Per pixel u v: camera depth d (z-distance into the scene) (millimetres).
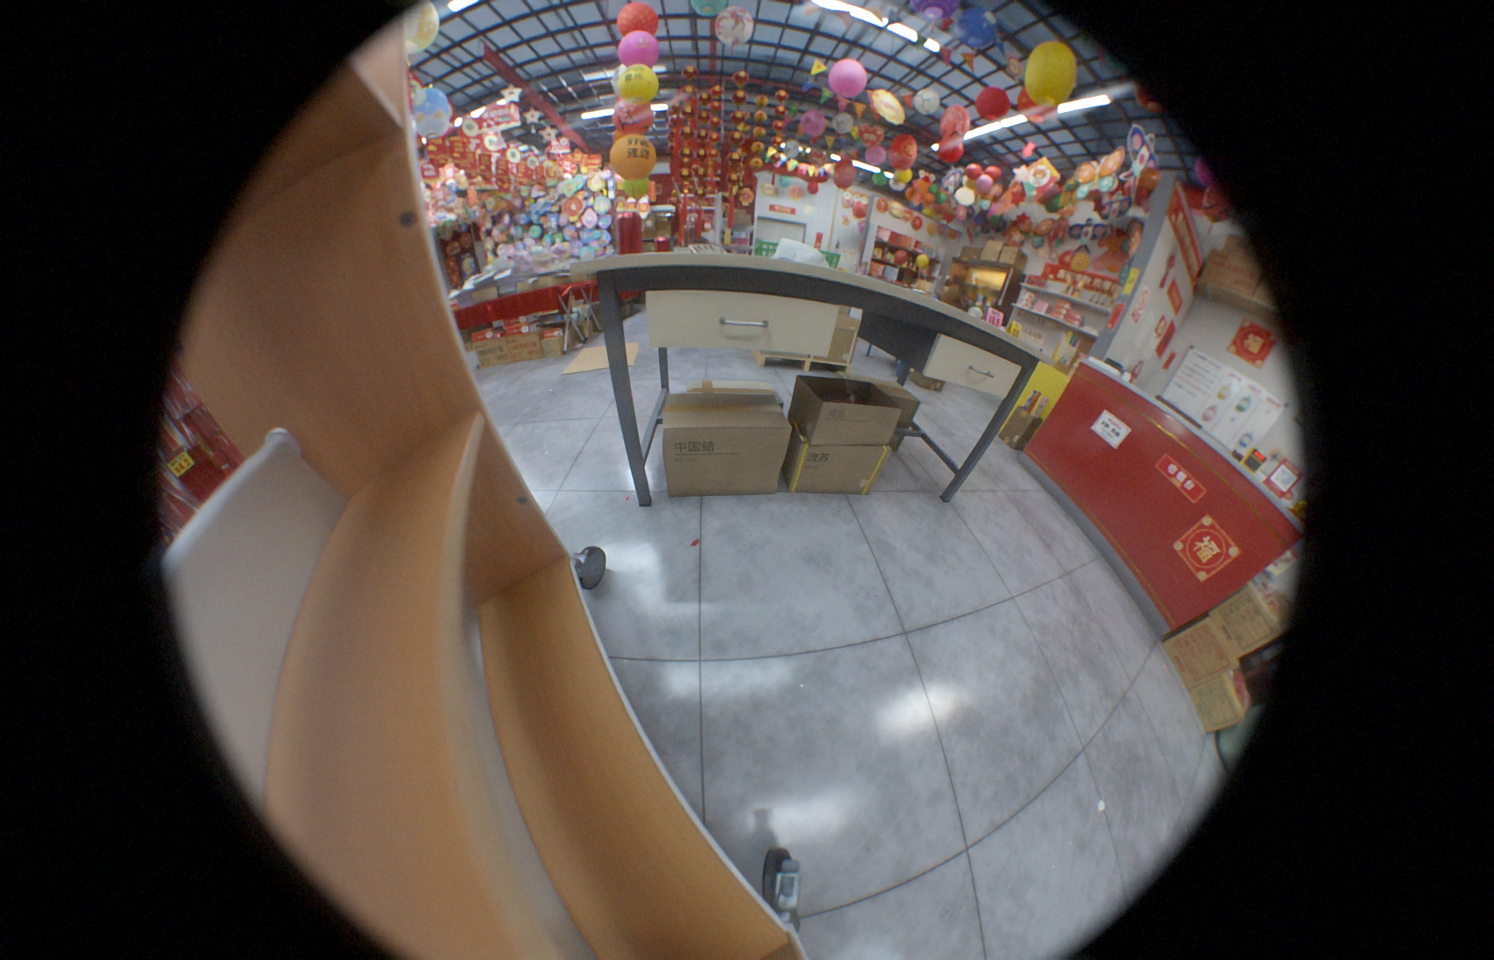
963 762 348
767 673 560
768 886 186
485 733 247
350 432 153
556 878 127
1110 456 752
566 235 3018
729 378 1908
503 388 1775
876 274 3238
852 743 430
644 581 722
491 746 239
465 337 2077
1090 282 1141
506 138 1509
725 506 959
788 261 418
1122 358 784
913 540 880
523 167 1675
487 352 2192
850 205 3725
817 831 294
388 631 81
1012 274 1963
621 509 915
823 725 466
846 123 1426
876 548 850
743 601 700
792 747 433
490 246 2718
